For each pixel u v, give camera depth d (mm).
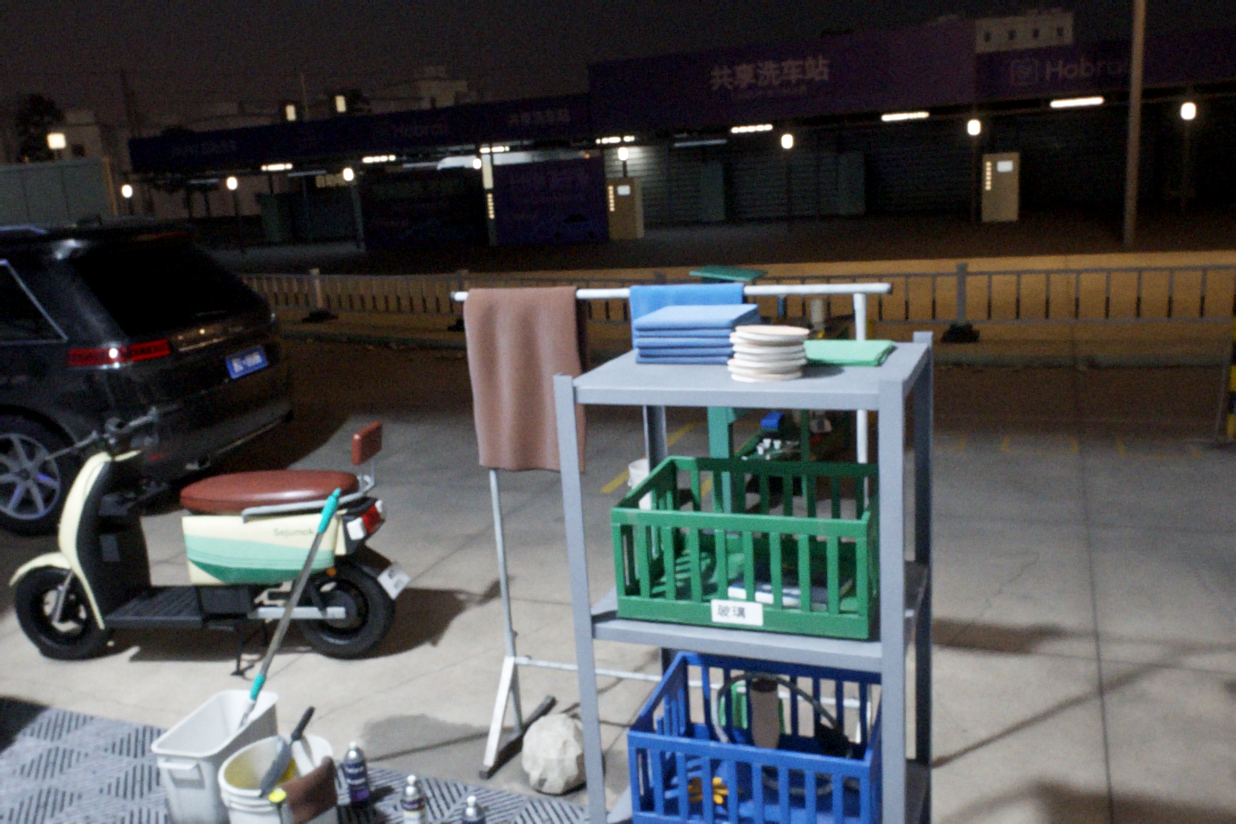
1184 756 3175
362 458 3892
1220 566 4540
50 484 6007
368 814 3165
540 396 3188
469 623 4483
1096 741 3286
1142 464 6022
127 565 4280
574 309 3046
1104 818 2912
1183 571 4515
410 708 3789
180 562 5486
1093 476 5868
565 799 3172
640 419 7937
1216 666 3696
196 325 6233
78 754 3662
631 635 1919
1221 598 4229
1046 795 3032
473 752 3468
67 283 5880
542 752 3188
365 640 4139
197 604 4098
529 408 3194
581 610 1940
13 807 3334
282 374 7050
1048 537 5008
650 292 2949
